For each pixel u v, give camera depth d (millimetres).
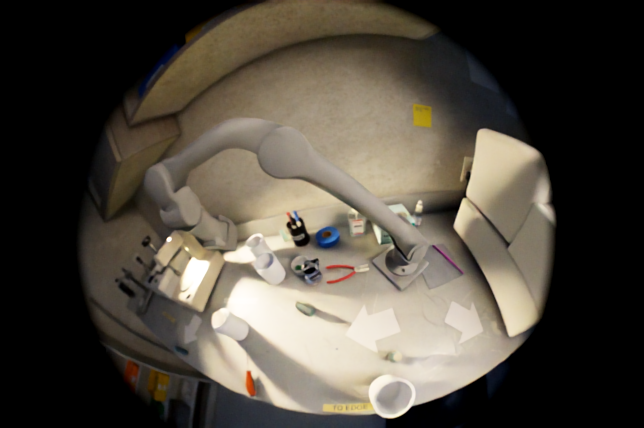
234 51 148
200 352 319
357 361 262
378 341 283
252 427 473
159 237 825
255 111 351
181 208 188
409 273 365
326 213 589
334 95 317
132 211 567
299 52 219
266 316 403
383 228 288
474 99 184
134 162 227
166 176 146
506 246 174
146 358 363
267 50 196
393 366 227
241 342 346
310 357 293
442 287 317
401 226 288
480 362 123
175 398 382
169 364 547
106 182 157
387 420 419
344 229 604
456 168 400
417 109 299
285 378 258
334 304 389
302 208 605
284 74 272
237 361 300
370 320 328
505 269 171
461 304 257
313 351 304
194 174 494
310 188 542
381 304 351
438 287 322
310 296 426
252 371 277
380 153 429
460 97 209
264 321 391
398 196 514
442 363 181
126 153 155
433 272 359
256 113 356
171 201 171
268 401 211
